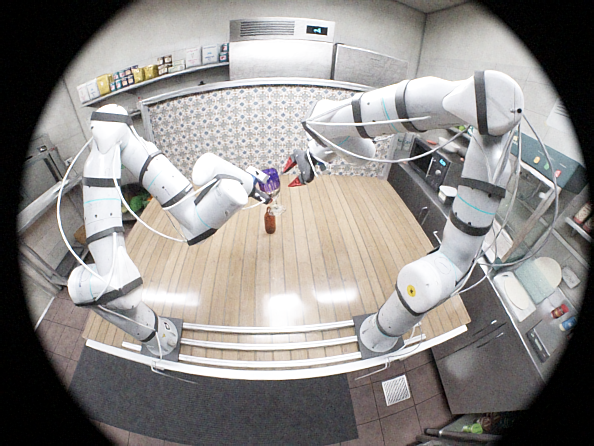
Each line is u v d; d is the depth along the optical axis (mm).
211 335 637
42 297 1023
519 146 185
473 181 275
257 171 662
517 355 481
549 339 418
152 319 472
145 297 694
